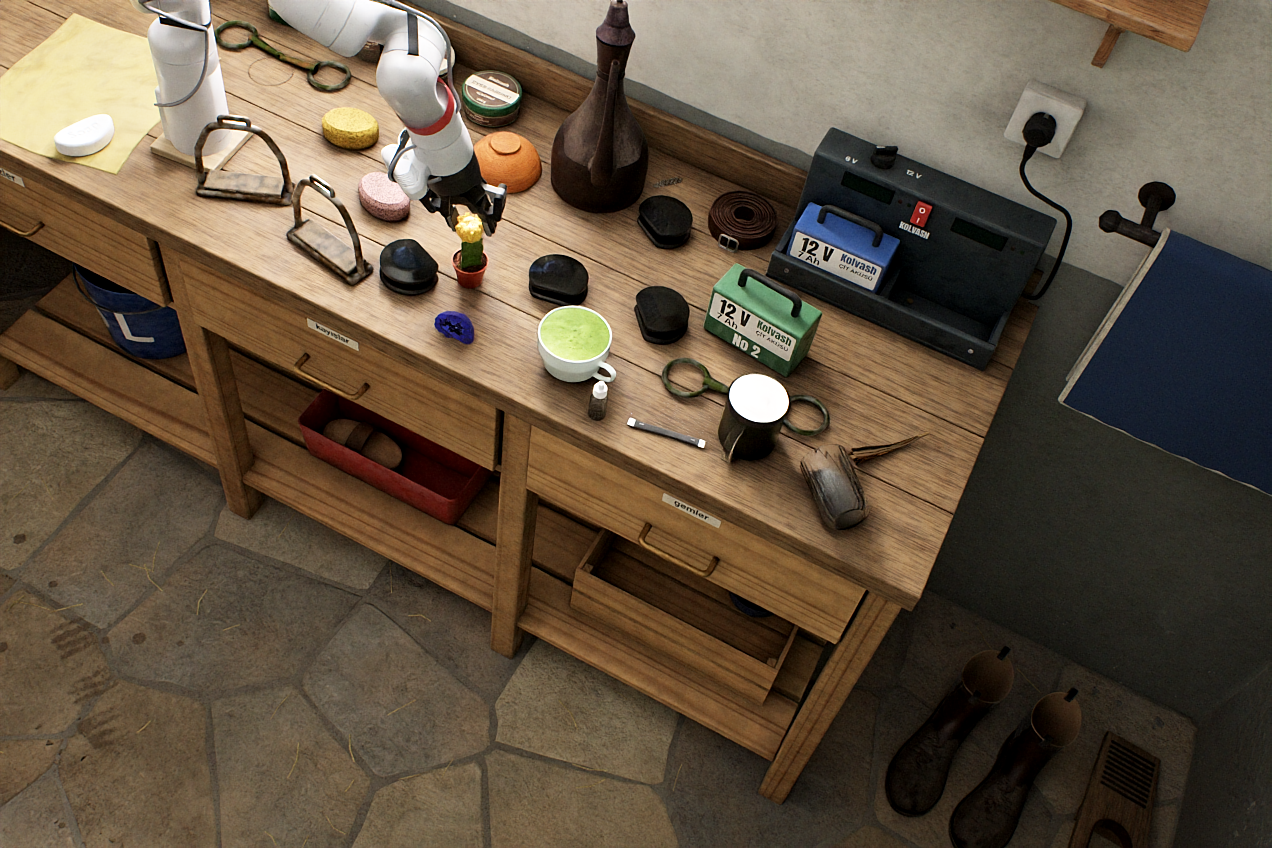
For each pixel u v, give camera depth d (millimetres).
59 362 2543
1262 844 1991
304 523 2555
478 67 2132
